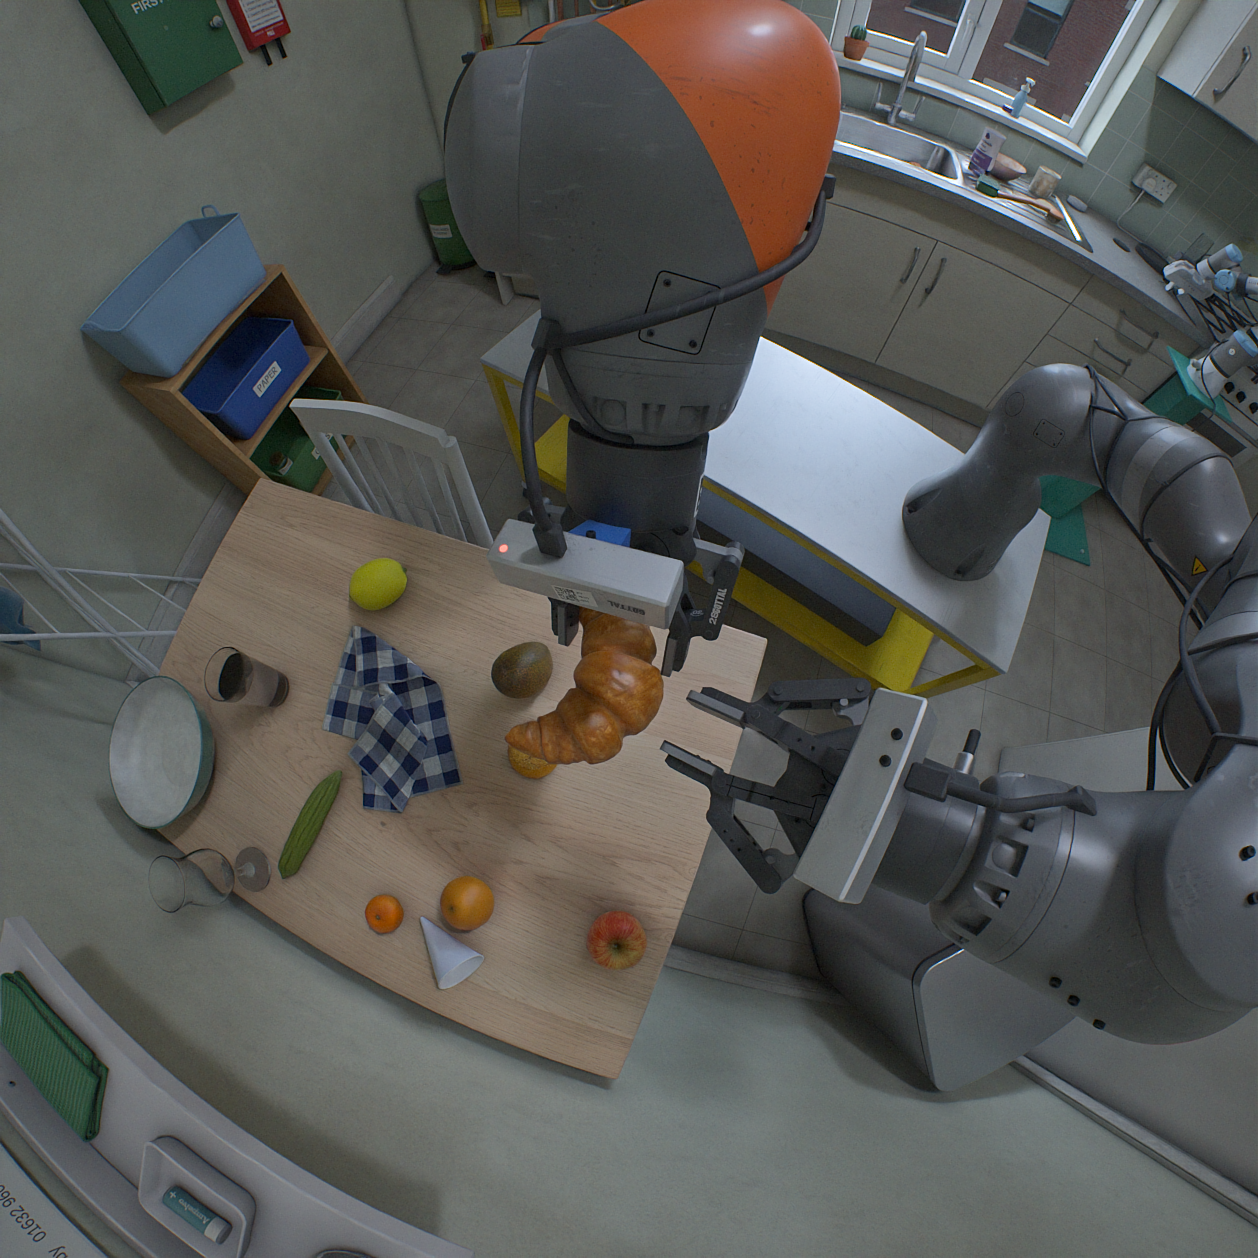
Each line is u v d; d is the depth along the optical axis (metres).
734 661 0.698
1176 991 0.100
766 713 0.275
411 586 0.726
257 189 1.059
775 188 0.139
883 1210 0.303
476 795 0.629
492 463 1.669
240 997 0.382
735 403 0.235
